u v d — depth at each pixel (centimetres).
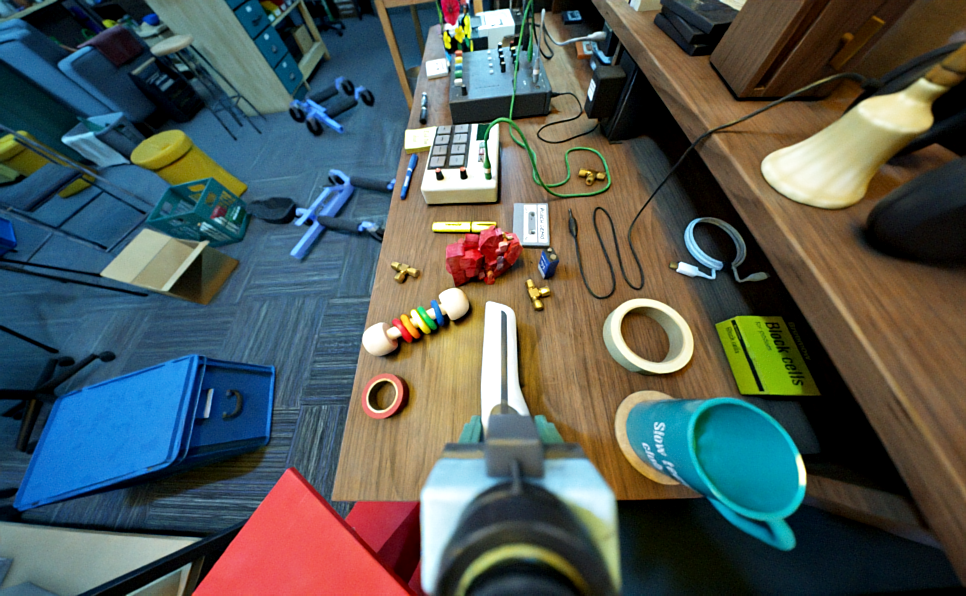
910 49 22.1
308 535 30.9
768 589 18.6
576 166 43.3
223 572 29.8
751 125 22.8
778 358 23.9
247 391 93.5
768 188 19.2
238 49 175.7
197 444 72.9
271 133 201.6
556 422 25.9
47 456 68.6
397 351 30.8
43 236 169.1
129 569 65.1
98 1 289.9
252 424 91.4
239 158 188.9
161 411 72.1
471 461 12.4
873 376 13.4
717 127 22.4
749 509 14.5
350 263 131.9
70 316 132.6
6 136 163.8
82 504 89.9
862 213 17.5
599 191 39.4
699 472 15.2
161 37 234.1
